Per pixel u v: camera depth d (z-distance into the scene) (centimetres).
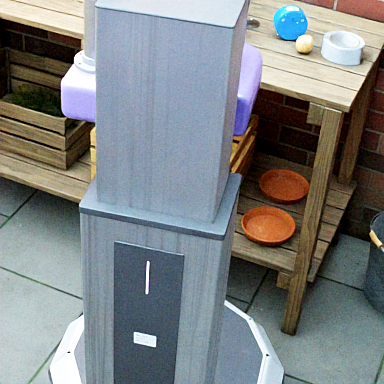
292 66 208.3
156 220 143.7
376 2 233.6
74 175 260.6
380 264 246.1
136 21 123.1
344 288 264.6
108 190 144.7
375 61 214.6
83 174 261.3
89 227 148.1
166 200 143.1
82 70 149.7
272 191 259.5
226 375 201.2
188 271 149.2
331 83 203.3
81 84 147.1
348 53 208.9
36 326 242.7
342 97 197.7
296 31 218.1
